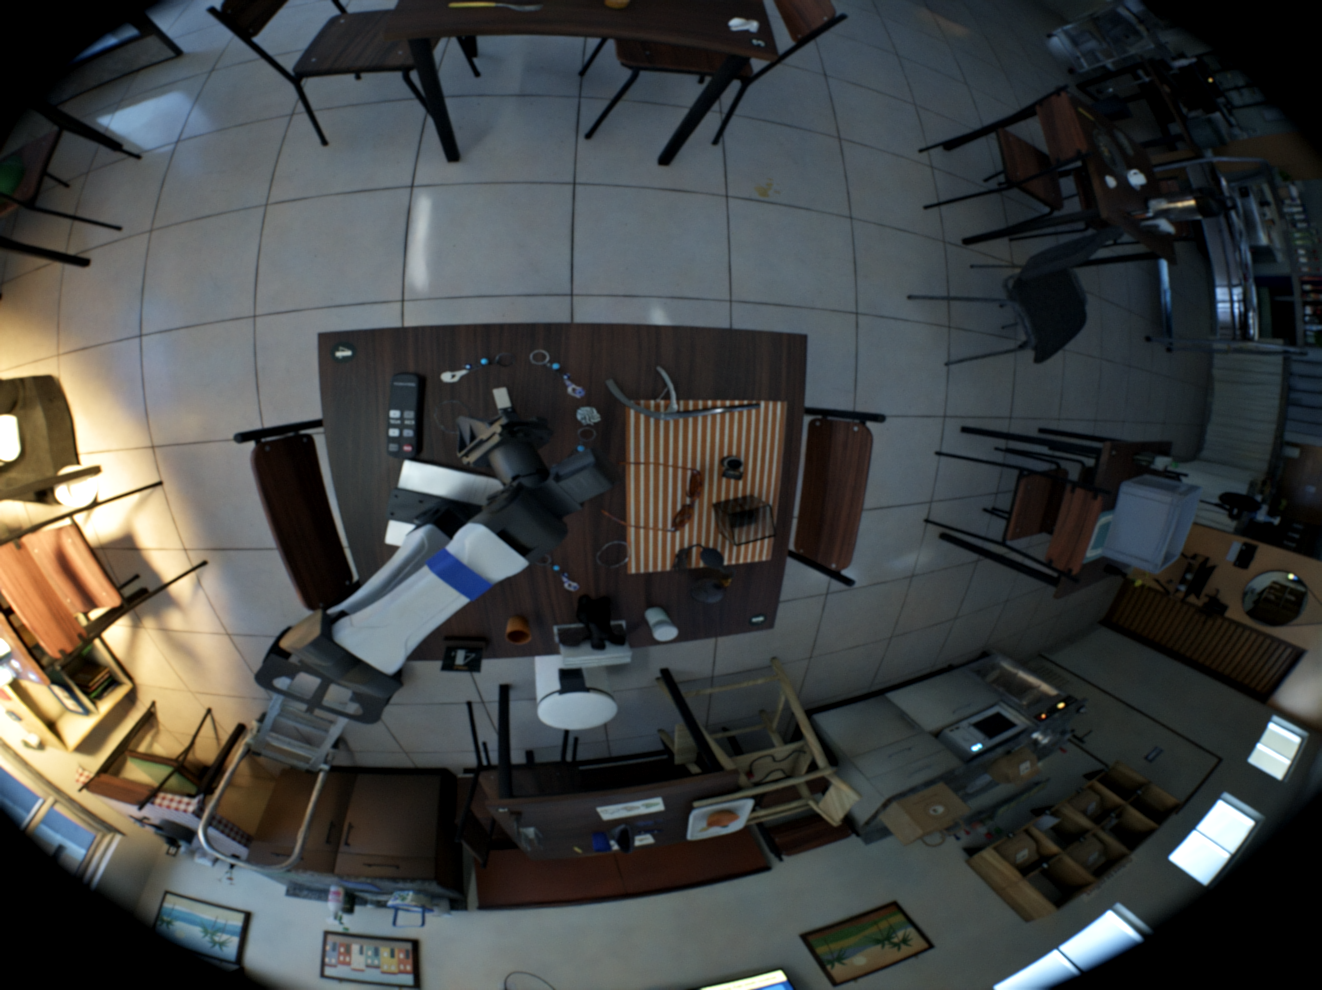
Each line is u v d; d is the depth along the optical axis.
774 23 1.053
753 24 0.498
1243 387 2.336
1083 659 2.704
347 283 1.142
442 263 1.200
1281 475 2.095
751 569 0.880
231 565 1.279
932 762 1.579
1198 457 2.979
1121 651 2.655
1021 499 1.483
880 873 1.190
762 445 0.801
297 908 0.708
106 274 0.830
